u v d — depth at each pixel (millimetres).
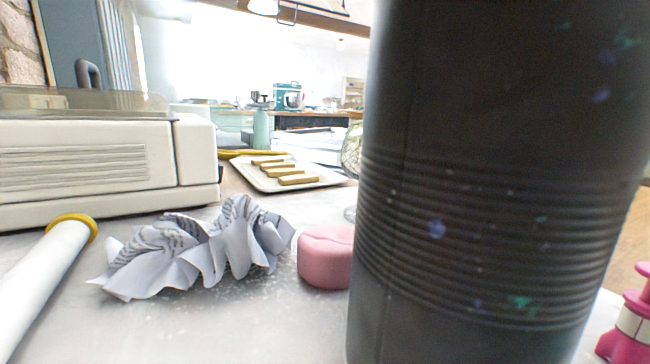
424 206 84
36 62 956
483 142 71
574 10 59
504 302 80
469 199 76
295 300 193
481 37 67
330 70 9157
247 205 223
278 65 8228
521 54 64
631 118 65
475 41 68
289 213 347
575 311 83
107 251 205
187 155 314
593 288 83
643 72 62
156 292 181
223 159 631
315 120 3621
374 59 99
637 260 2006
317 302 192
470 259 80
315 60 8791
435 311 89
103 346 151
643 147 70
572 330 85
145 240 189
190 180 322
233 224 188
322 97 9268
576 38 60
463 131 73
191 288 200
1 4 767
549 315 81
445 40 72
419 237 87
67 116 269
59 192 264
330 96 9416
